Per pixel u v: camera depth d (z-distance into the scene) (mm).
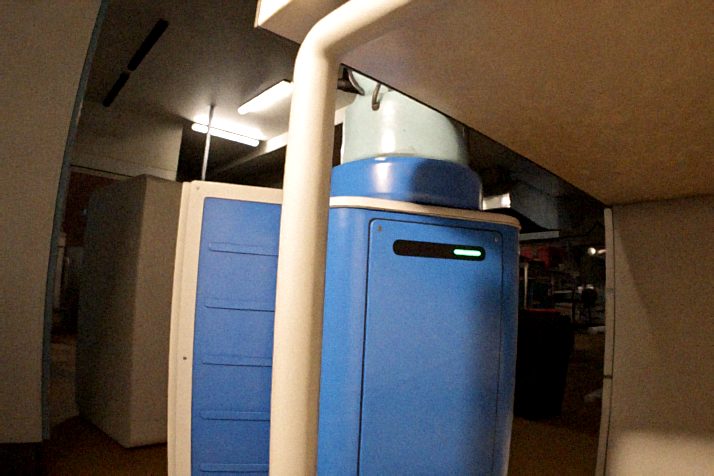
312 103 283
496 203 7254
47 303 964
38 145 969
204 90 5808
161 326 1319
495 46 329
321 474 413
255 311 629
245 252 633
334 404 421
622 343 771
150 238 1310
